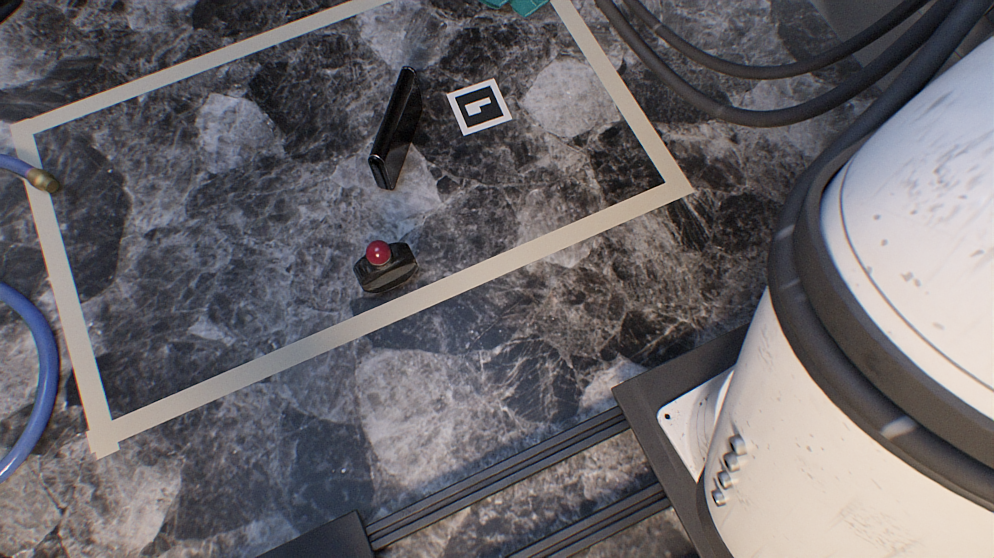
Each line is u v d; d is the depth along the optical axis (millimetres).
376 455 563
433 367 587
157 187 655
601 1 250
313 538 518
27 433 564
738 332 562
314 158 661
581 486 550
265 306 611
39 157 670
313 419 575
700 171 643
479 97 679
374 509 549
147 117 683
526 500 547
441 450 563
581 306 601
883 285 112
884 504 139
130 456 569
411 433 568
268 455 566
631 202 634
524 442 563
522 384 579
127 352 600
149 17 726
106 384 591
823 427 142
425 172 652
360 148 663
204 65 702
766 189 635
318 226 636
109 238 638
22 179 663
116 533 548
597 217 630
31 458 571
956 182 103
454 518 544
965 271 100
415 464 560
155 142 673
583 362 584
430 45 702
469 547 537
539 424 568
